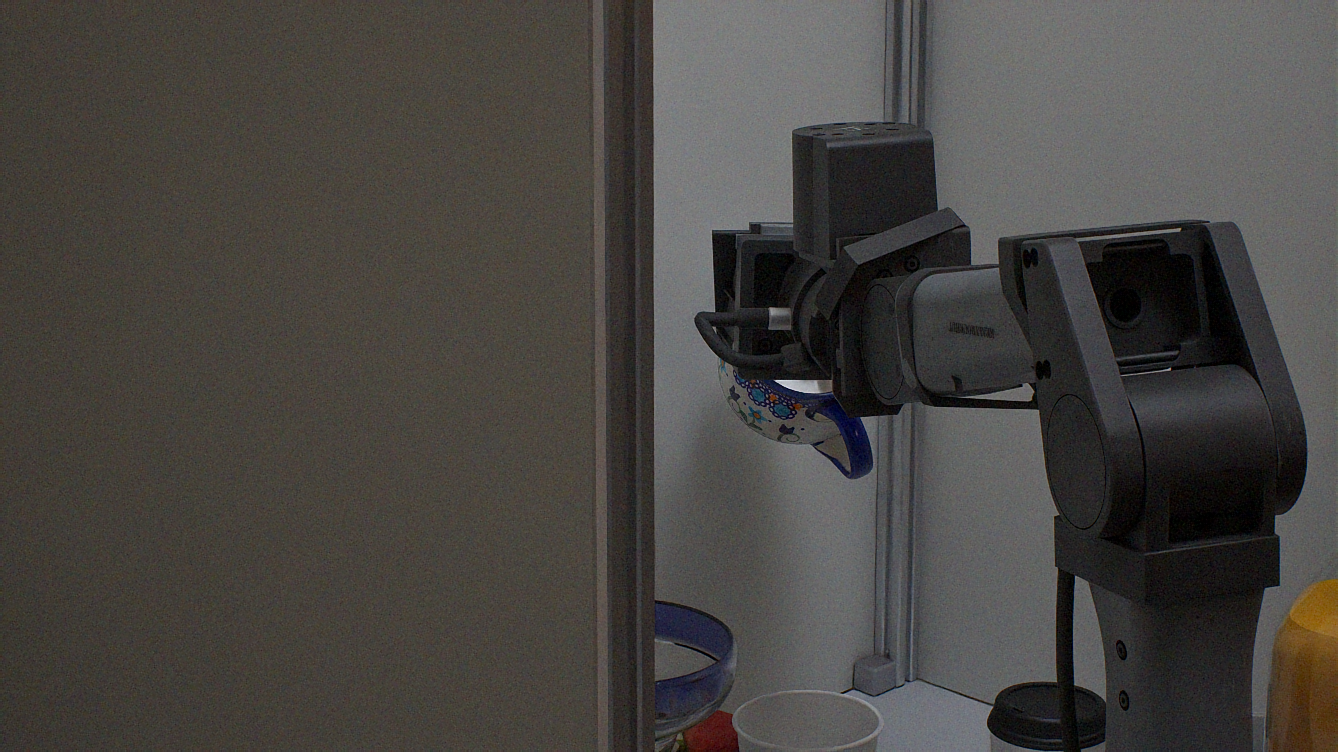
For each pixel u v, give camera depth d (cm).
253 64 105.5
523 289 99.2
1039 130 195.0
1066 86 192.9
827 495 204.0
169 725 116.6
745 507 198.7
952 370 151.7
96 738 119.9
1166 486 134.0
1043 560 202.0
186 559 113.8
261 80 105.4
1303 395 186.4
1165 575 134.7
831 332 165.4
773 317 170.7
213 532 112.4
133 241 111.8
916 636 210.0
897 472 205.8
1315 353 185.2
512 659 103.3
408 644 106.6
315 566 109.0
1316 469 186.9
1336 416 185.2
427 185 101.1
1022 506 202.2
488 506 102.4
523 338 99.7
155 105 109.4
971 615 206.9
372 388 105.0
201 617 113.9
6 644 122.5
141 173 110.7
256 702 112.8
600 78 95.6
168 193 109.9
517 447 100.9
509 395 100.7
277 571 110.4
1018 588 203.8
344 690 109.4
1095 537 135.4
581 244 97.1
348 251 104.3
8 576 121.5
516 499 101.5
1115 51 190.0
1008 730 179.5
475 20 98.1
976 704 207.5
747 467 198.1
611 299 97.8
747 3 189.6
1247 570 135.9
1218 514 136.0
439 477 103.7
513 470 101.3
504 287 99.8
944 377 152.8
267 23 104.6
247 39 105.4
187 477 112.7
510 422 100.9
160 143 109.6
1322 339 184.7
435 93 99.9
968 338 149.1
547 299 98.6
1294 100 182.5
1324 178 182.3
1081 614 200.9
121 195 111.7
